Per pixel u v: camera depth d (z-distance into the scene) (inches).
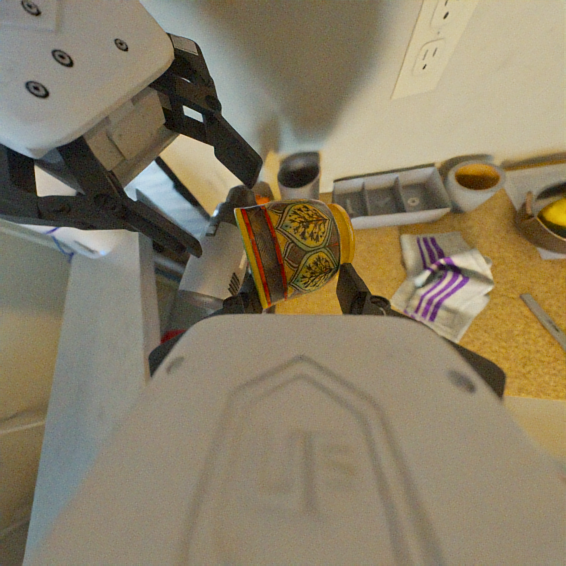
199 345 2.00
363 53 8.74
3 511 26.64
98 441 13.49
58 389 16.03
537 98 10.08
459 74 9.30
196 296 5.94
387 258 13.46
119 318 17.36
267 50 8.77
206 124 4.17
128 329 16.63
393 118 11.27
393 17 7.73
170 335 55.54
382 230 14.37
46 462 13.84
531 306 10.34
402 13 7.63
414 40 8.21
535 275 10.96
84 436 13.88
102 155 3.39
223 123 3.95
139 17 2.87
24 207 2.78
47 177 15.53
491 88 9.76
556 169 12.89
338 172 15.13
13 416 27.68
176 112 3.95
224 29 8.21
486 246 12.18
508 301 10.81
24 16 2.28
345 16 7.75
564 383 9.07
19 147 2.44
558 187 11.35
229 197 7.75
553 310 10.18
